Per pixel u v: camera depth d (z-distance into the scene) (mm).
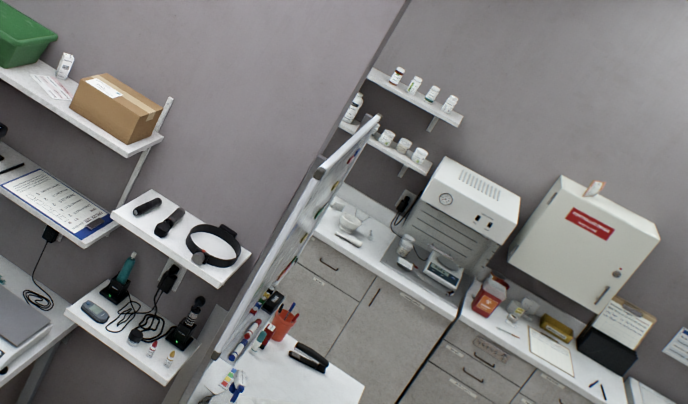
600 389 4050
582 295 4167
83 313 2589
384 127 4638
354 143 2494
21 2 2724
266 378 2941
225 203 2584
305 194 2178
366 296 4242
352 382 3160
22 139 2837
